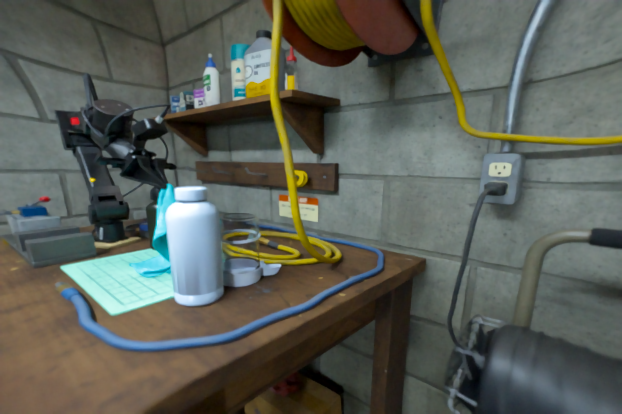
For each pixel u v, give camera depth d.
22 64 1.041
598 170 0.498
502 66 0.549
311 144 0.803
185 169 1.362
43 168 1.081
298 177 0.843
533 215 0.561
